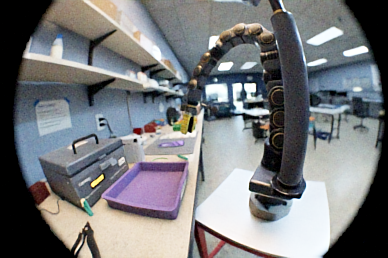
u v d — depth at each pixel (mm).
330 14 983
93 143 333
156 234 160
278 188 205
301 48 156
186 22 2004
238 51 3723
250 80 7283
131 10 1025
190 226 182
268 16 1724
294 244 151
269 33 266
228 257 522
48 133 313
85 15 333
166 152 578
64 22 281
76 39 447
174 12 1652
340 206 491
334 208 525
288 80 182
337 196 627
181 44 2968
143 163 400
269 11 1564
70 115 469
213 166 2002
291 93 181
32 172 171
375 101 1540
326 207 207
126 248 115
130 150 460
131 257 99
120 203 196
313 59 3813
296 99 175
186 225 185
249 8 1572
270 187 230
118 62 937
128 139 457
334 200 610
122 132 973
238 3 1470
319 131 2323
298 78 166
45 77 250
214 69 6060
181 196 262
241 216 317
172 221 195
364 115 1450
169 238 153
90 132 617
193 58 4183
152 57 1171
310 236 147
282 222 243
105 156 301
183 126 443
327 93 5067
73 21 319
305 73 162
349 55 2237
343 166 981
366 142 1069
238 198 406
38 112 259
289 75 178
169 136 880
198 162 460
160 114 1994
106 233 134
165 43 2485
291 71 173
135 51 948
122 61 998
